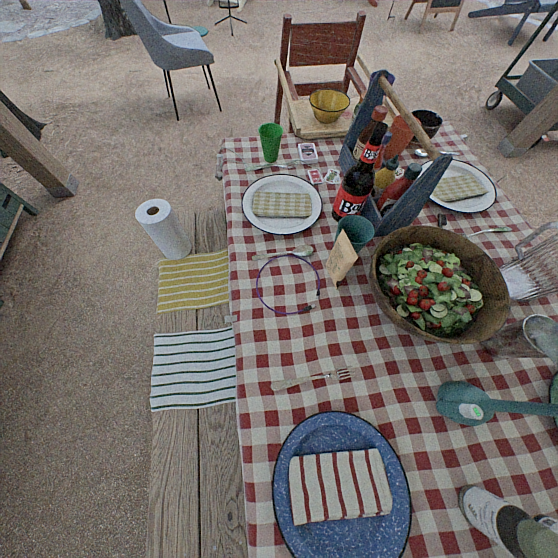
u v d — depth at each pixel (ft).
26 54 8.871
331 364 1.774
